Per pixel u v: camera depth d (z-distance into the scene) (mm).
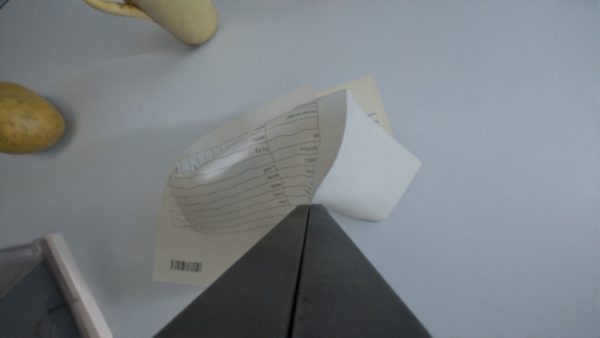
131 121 238
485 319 158
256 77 215
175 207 206
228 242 187
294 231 72
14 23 292
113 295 217
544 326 152
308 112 130
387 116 188
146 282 212
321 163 122
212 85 224
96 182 237
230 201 157
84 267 227
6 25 295
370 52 197
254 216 170
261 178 151
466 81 179
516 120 169
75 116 253
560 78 167
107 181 234
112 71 251
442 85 182
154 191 222
